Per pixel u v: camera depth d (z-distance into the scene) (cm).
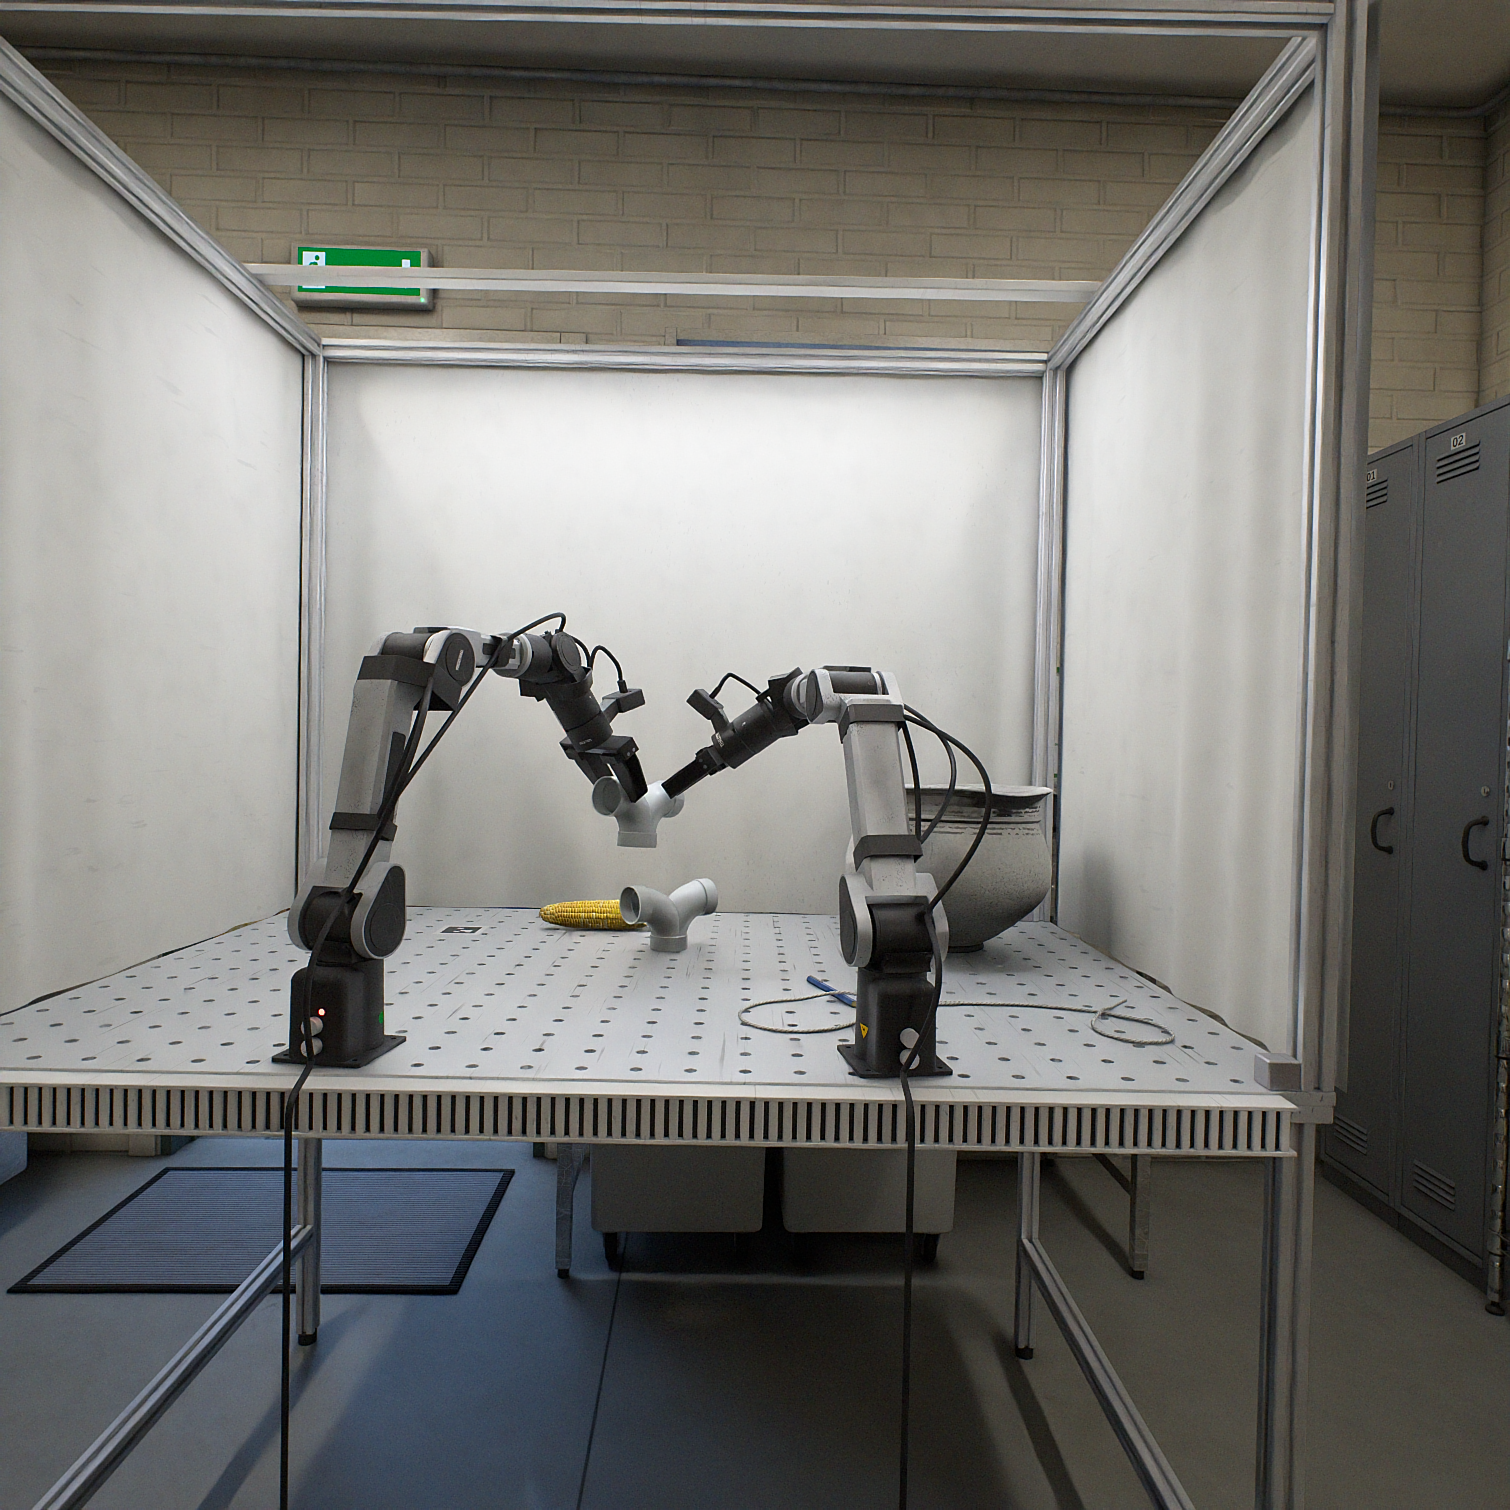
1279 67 98.3
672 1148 198.9
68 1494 112.3
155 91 248.2
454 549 177.6
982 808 140.0
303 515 173.9
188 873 142.0
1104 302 146.7
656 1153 198.9
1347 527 89.4
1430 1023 215.3
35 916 112.5
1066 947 153.6
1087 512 163.3
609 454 177.4
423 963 134.1
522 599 178.5
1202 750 119.6
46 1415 156.3
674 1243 213.7
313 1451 149.7
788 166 253.8
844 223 254.5
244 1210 223.2
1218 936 116.5
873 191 254.6
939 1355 176.3
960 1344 179.7
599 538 177.5
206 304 143.5
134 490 128.2
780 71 248.0
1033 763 177.2
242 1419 156.3
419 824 179.0
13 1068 90.1
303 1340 175.4
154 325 132.3
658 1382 167.4
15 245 106.5
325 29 236.4
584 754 137.8
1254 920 107.2
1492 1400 167.1
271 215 249.7
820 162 254.0
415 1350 174.7
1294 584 99.7
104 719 122.5
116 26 236.8
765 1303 191.6
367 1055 93.9
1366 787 238.0
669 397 177.5
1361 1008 238.2
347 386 177.4
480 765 178.2
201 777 144.6
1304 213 99.8
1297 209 101.7
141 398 129.5
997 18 90.4
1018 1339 175.6
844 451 177.4
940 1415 160.6
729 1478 145.9
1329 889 90.1
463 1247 209.0
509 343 173.4
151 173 248.5
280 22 234.4
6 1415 156.2
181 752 140.0
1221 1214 232.1
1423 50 236.0
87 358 118.6
